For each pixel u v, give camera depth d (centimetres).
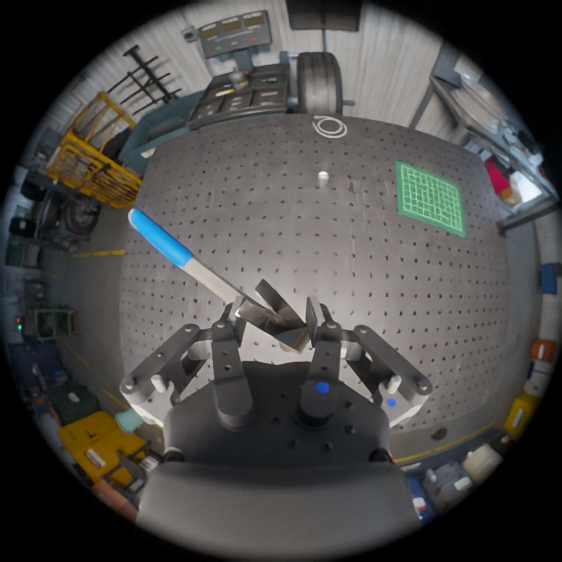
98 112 64.0
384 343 8.6
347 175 51.4
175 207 59.2
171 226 58.6
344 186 51.2
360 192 50.4
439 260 45.0
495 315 38.5
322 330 10.0
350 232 49.9
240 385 5.6
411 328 44.8
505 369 91.1
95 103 57.0
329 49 56.4
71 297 190.1
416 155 48.4
